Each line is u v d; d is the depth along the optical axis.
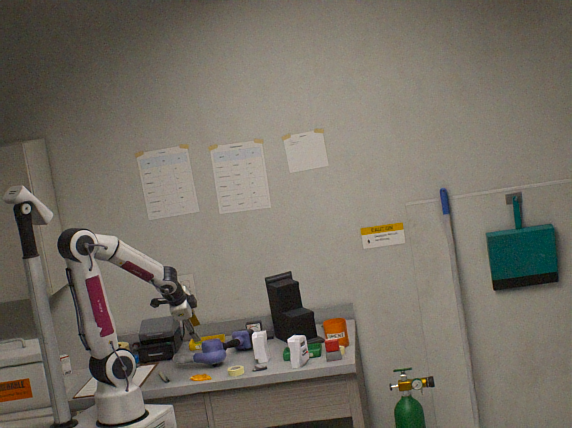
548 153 3.742
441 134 3.762
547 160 3.746
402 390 3.755
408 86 3.745
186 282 3.916
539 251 3.748
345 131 3.787
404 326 3.882
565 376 3.860
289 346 3.349
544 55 3.690
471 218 3.797
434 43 3.714
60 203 3.914
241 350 3.678
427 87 3.740
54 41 3.821
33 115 3.870
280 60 3.766
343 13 3.723
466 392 3.899
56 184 3.903
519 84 3.713
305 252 3.868
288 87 3.779
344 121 3.782
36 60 3.837
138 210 3.894
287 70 3.770
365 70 3.748
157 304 3.361
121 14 3.786
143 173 3.869
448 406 3.913
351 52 3.742
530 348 3.854
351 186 3.817
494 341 3.861
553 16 3.667
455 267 3.764
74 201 3.908
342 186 3.819
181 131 3.835
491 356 3.870
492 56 3.705
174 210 3.881
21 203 3.073
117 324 3.969
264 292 3.904
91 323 3.067
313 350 3.513
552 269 3.768
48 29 3.816
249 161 3.831
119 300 3.954
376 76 3.748
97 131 3.860
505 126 3.739
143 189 3.878
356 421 3.355
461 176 3.779
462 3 3.685
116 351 3.099
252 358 3.550
